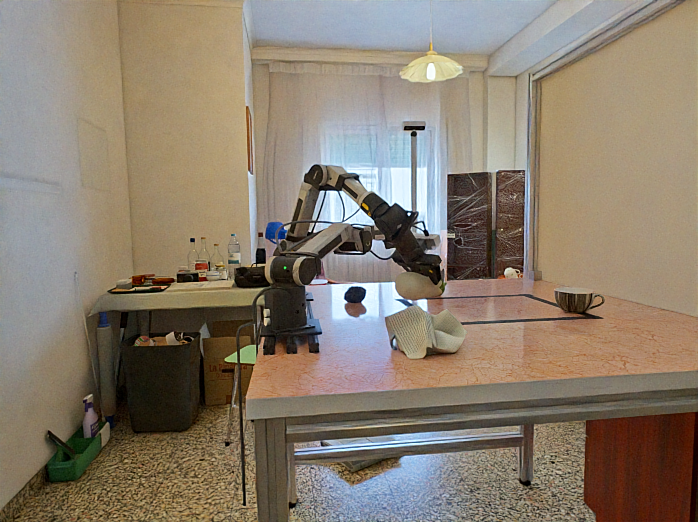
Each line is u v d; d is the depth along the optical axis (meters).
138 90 3.220
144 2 3.171
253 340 3.247
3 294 1.775
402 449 1.852
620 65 1.372
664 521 1.353
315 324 1.013
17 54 1.921
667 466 1.336
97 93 2.760
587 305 1.191
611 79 1.412
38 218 2.047
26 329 1.925
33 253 1.997
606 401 0.748
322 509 1.804
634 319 1.122
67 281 2.303
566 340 0.944
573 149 1.612
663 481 1.352
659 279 1.248
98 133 2.756
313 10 3.466
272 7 3.405
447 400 0.702
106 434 2.354
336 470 2.083
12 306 1.831
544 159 1.798
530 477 1.937
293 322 0.967
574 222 1.618
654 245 1.262
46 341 2.083
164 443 2.365
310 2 3.337
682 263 1.173
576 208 1.604
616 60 1.388
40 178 2.074
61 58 2.312
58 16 2.294
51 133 2.187
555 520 1.715
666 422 1.335
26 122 1.974
